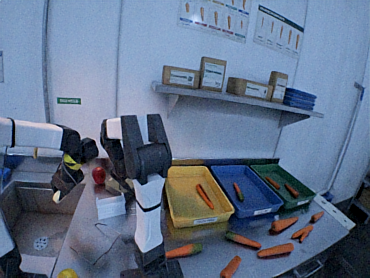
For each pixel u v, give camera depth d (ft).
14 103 2.138
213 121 3.298
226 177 3.539
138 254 1.318
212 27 2.657
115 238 1.851
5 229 0.900
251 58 3.050
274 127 3.805
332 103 4.180
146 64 2.600
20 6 1.677
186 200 2.693
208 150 3.502
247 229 2.297
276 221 2.310
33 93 2.207
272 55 3.146
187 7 2.441
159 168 1.139
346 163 5.694
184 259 1.769
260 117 3.587
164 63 2.672
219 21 2.649
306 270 2.186
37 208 2.504
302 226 2.420
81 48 2.234
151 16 2.361
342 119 4.599
